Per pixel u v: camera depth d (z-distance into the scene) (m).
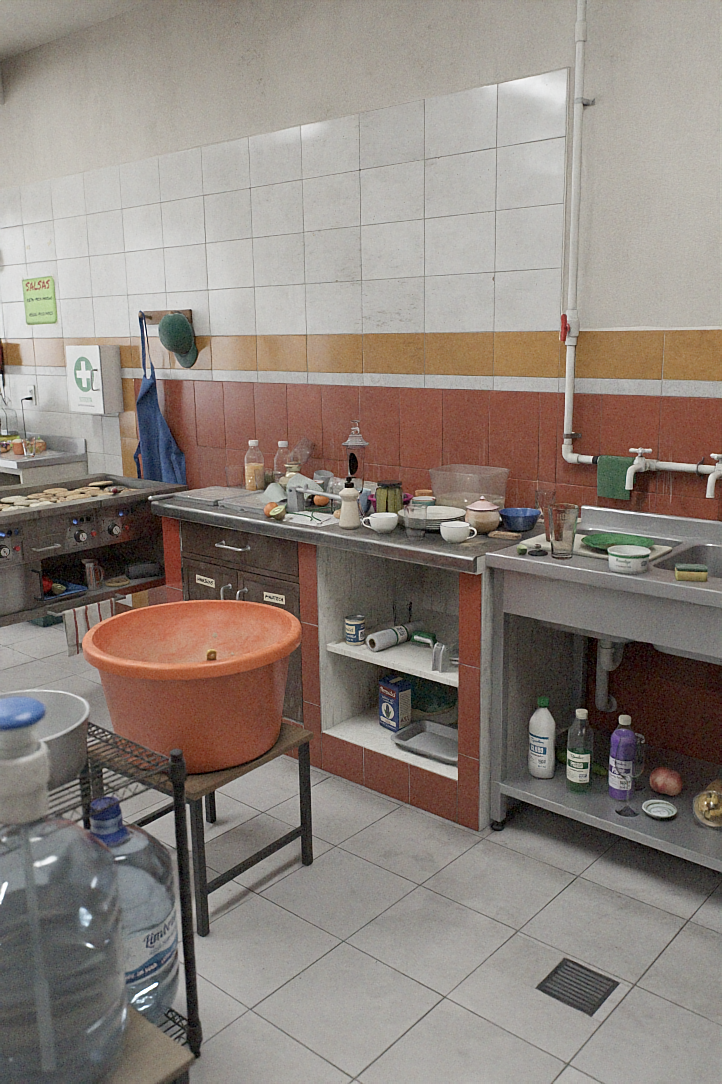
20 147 5.046
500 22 3.089
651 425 2.982
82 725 1.826
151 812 3.102
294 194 3.804
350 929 2.479
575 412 3.149
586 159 2.978
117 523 3.724
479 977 2.287
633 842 2.876
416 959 2.356
